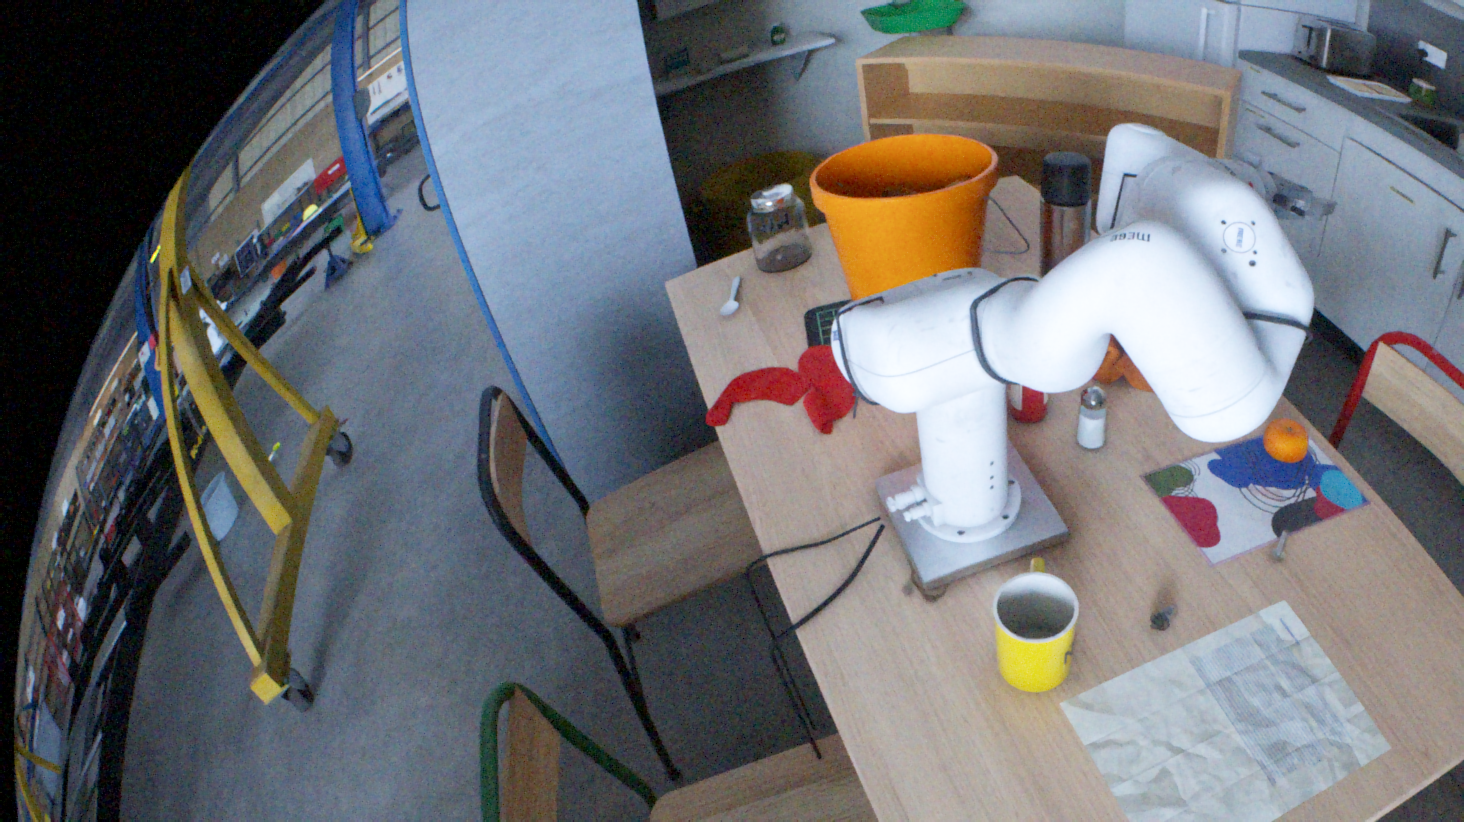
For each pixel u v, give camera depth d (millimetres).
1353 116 1559
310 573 2006
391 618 1874
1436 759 817
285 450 2440
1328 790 804
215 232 3532
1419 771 811
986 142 2008
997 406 789
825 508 981
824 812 1110
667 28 1542
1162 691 858
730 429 1059
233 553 2149
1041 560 832
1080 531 956
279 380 1610
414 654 1810
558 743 916
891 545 951
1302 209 751
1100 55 1544
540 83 822
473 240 1026
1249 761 820
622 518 1371
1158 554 940
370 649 1828
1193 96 1650
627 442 1658
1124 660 876
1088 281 445
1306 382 2180
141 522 1435
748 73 1863
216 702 1782
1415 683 860
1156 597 912
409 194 4302
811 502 987
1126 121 1727
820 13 1755
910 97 1857
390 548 2008
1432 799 1586
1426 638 887
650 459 1735
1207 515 966
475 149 858
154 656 1946
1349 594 915
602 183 1101
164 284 481
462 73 679
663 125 1887
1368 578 926
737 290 1238
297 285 2829
